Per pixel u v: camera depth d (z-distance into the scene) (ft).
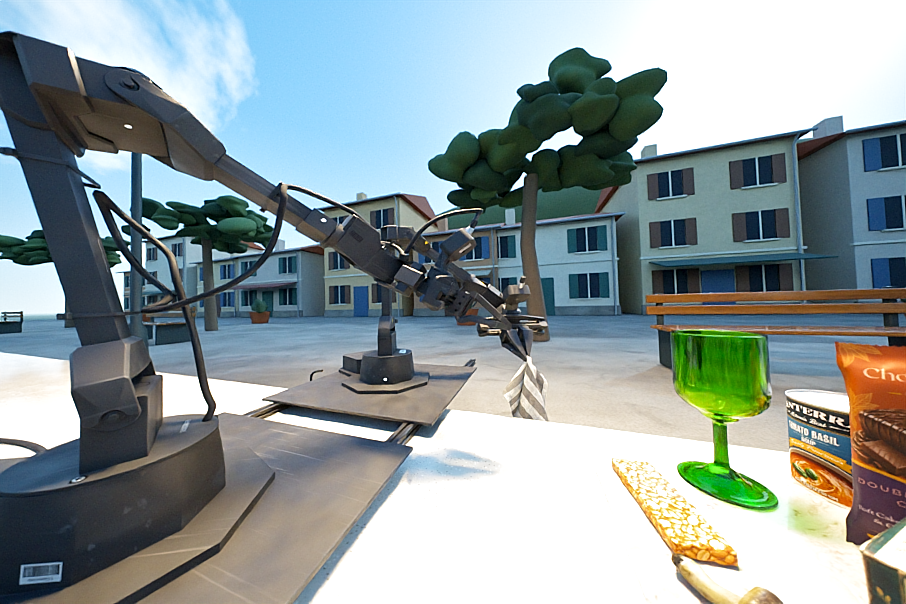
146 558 0.611
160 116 0.705
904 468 0.640
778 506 0.841
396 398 1.703
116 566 0.593
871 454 0.675
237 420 1.415
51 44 0.597
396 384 1.924
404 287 1.197
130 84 0.668
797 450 0.937
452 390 1.840
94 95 0.644
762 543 0.715
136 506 0.628
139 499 0.632
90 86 0.641
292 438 1.208
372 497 0.828
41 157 0.634
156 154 0.902
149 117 0.731
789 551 0.691
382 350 1.993
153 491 0.650
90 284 0.678
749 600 0.505
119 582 0.558
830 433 0.851
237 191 0.980
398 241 2.113
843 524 0.770
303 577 0.585
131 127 0.759
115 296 0.761
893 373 0.656
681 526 0.727
